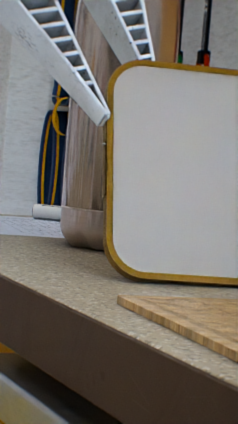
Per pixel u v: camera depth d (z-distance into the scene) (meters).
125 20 0.791
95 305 0.613
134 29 0.783
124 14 0.785
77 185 0.909
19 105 2.367
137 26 0.785
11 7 0.758
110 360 0.544
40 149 2.379
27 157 2.382
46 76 2.382
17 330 0.673
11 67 2.354
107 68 0.894
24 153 2.379
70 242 0.923
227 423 0.437
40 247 0.898
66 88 0.758
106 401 0.546
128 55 0.782
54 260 0.814
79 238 0.912
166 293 0.686
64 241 0.964
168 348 0.503
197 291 0.707
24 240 0.944
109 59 0.893
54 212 1.170
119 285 0.705
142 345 0.512
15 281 0.692
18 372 0.683
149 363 0.504
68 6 2.338
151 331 0.544
